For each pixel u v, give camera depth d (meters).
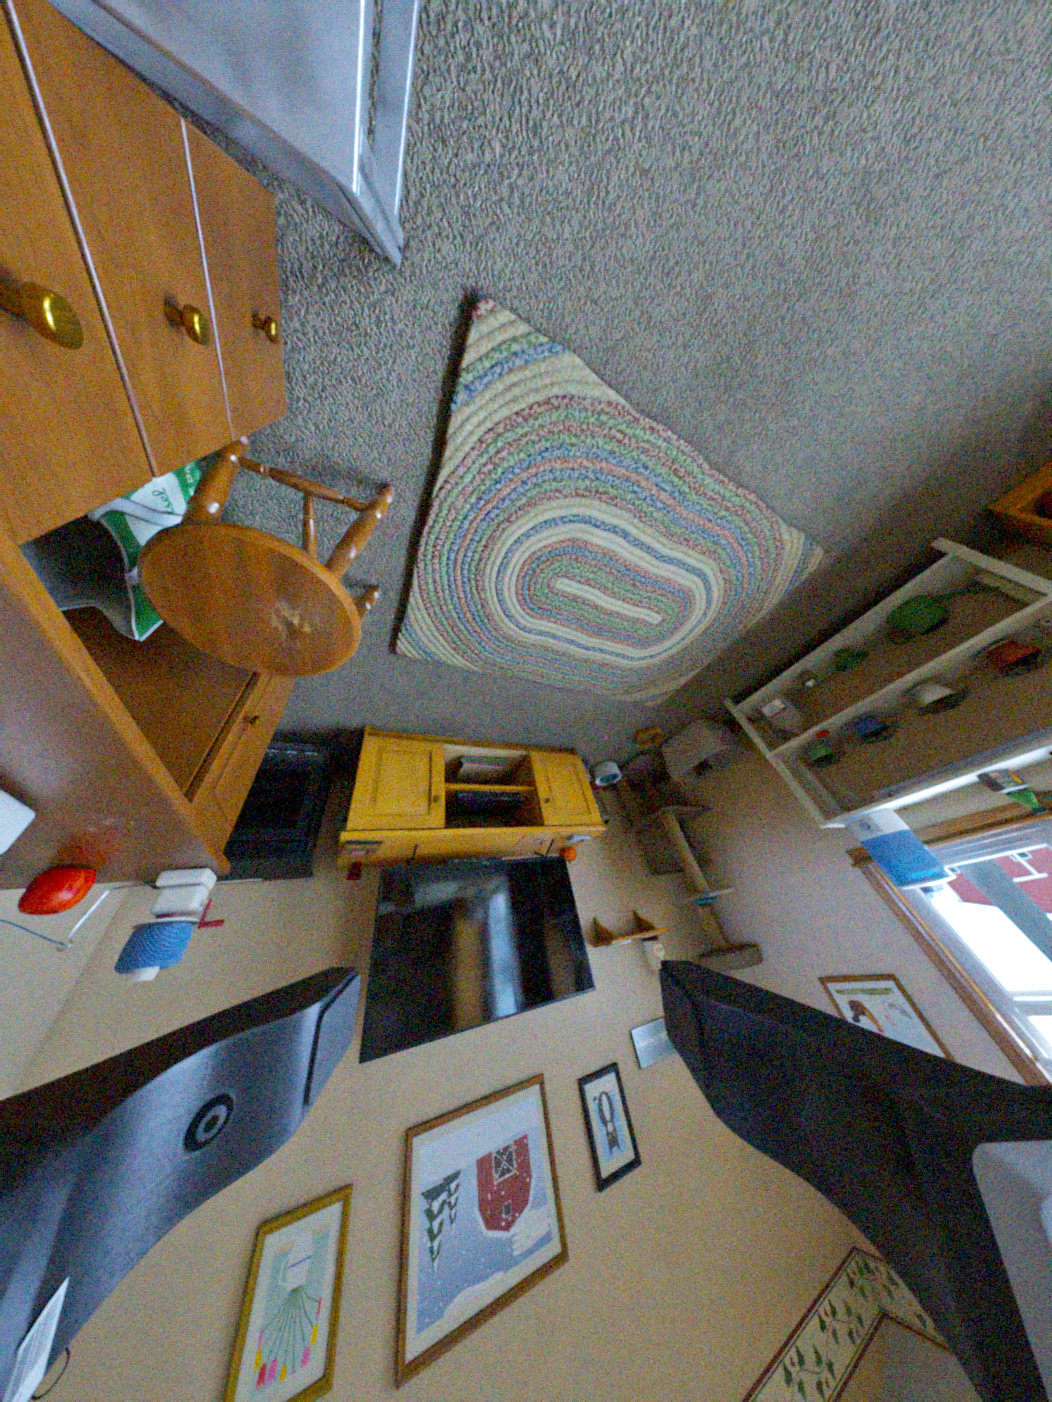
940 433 0.973
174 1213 0.050
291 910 1.331
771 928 1.845
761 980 1.848
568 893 1.622
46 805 0.425
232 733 0.661
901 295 0.724
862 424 0.916
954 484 1.114
